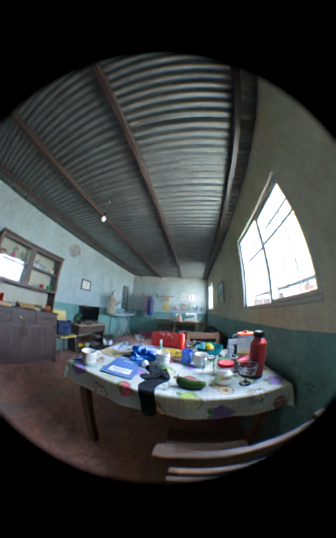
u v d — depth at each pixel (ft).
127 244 8.215
